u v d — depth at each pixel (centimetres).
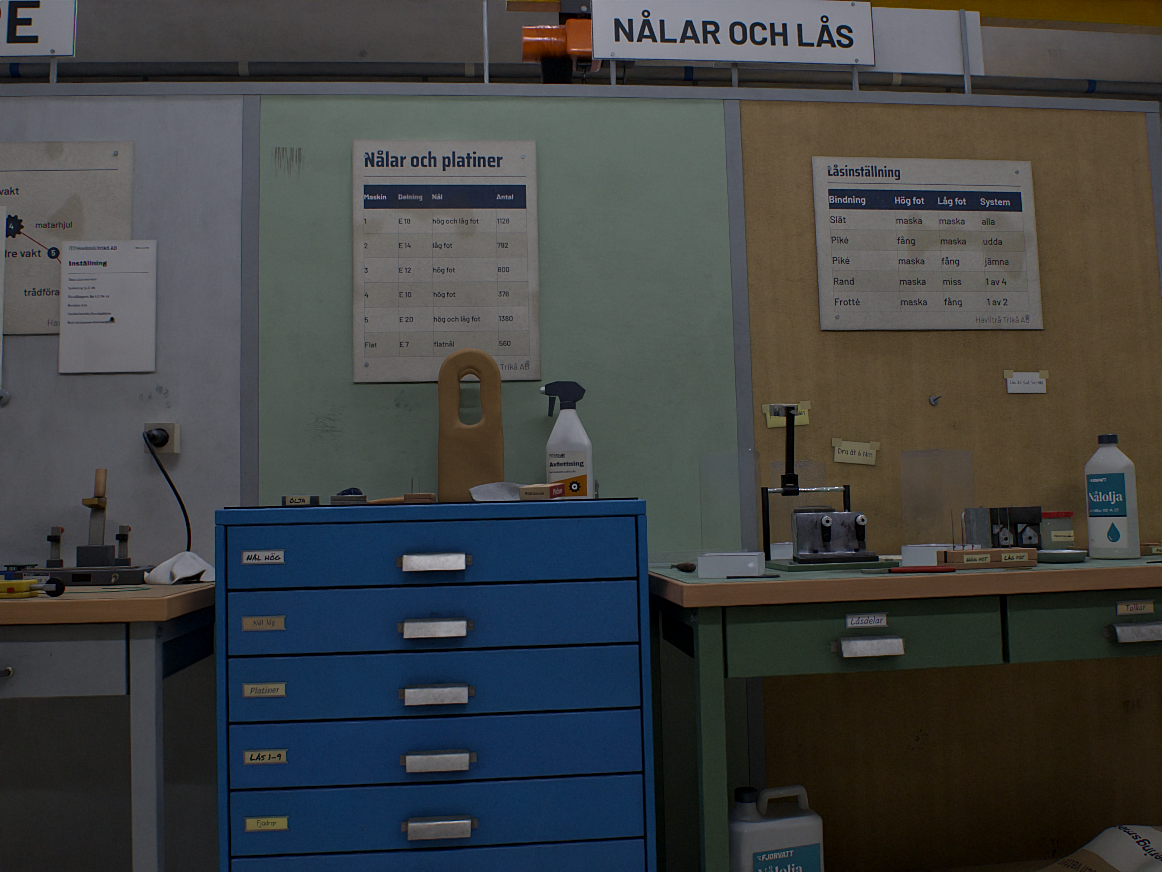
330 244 226.9
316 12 543.7
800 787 197.1
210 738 216.0
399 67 534.7
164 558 218.1
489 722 166.8
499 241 229.8
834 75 557.8
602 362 230.6
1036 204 244.0
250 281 224.3
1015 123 245.2
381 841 163.6
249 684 163.5
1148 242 246.1
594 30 237.8
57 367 219.1
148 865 154.3
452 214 229.3
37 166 221.3
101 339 219.5
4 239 219.2
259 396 222.8
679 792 224.7
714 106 238.0
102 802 212.8
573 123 234.4
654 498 229.3
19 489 216.3
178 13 536.5
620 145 235.1
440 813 164.9
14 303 218.5
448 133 231.5
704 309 233.9
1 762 211.4
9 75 517.0
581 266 231.9
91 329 219.5
